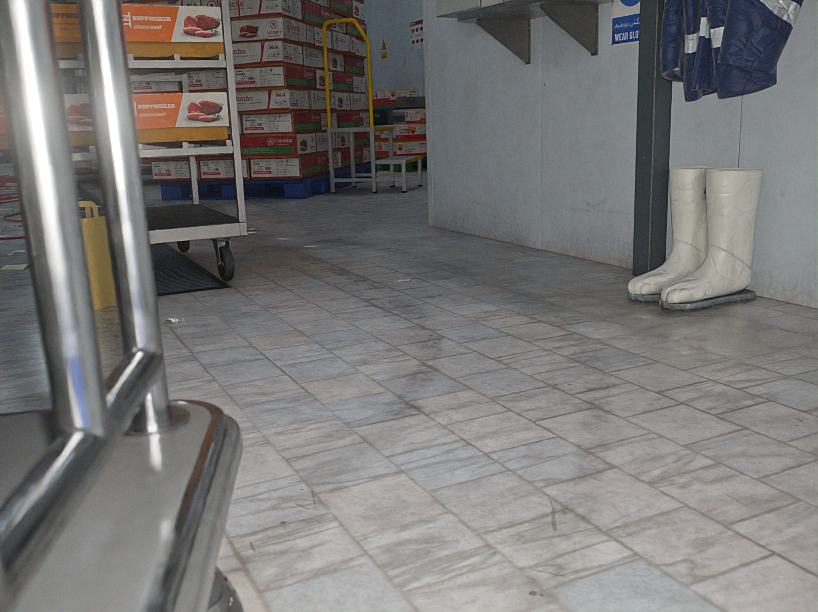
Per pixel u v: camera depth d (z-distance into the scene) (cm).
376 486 124.5
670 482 122.4
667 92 259.5
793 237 227.0
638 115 264.9
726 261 228.7
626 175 284.7
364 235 397.9
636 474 125.5
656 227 268.1
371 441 142.1
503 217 359.6
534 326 215.4
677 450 133.8
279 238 397.7
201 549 49.9
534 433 143.1
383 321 226.5
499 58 346.2
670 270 239.5
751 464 127.6
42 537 38.0
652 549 103.9
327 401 163.2
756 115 232.8
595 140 297.1
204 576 47.8
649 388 164.1
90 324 48.0
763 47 212.2
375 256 335.3
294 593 96.9
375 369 183.1
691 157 256.7
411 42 1074.2
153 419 66.9
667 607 91.6
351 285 277.8
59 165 45.4
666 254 272.2
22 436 66.7
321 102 635.5
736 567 99.1
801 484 120.2
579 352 190.6
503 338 204.9
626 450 134.5
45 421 70.0
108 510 53.0
